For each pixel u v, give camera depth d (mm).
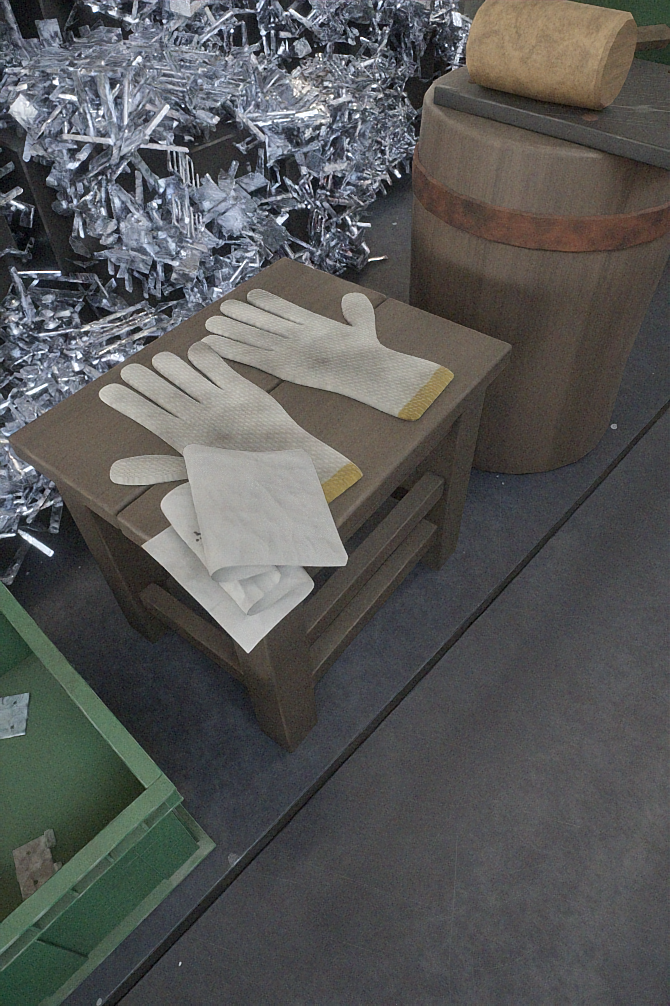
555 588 731
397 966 506
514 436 795
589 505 809
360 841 567
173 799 446
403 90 1552
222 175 888
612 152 537
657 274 680
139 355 557
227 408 498
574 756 609
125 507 450
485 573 748
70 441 489
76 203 806
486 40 559
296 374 523
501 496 823
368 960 510
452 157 612
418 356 544
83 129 735
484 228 620
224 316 591
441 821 576
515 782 596
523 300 657
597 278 633
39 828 569
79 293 923
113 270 839
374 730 632
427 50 1539
